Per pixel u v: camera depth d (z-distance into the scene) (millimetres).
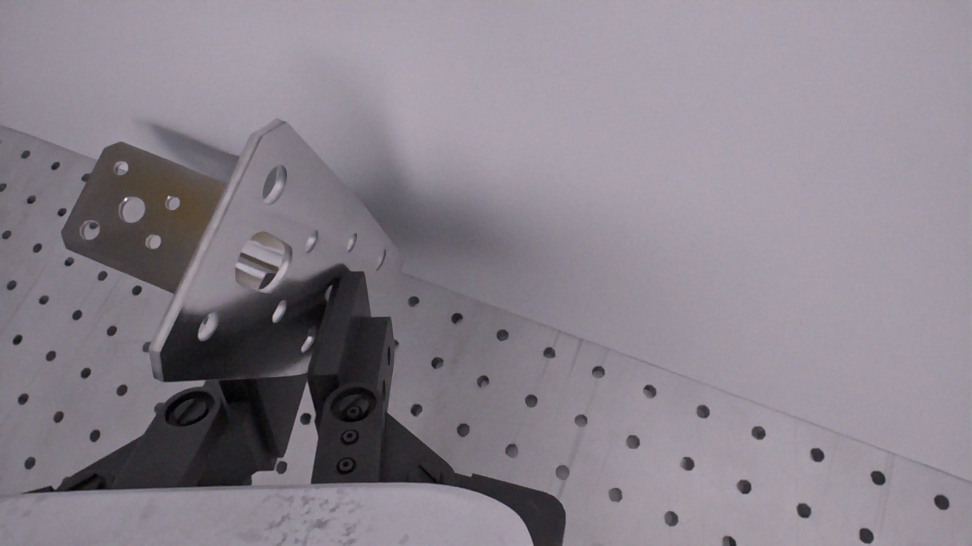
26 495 87
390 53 128
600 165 136
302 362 145
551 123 128
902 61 80
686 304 193
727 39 89
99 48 193
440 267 273
